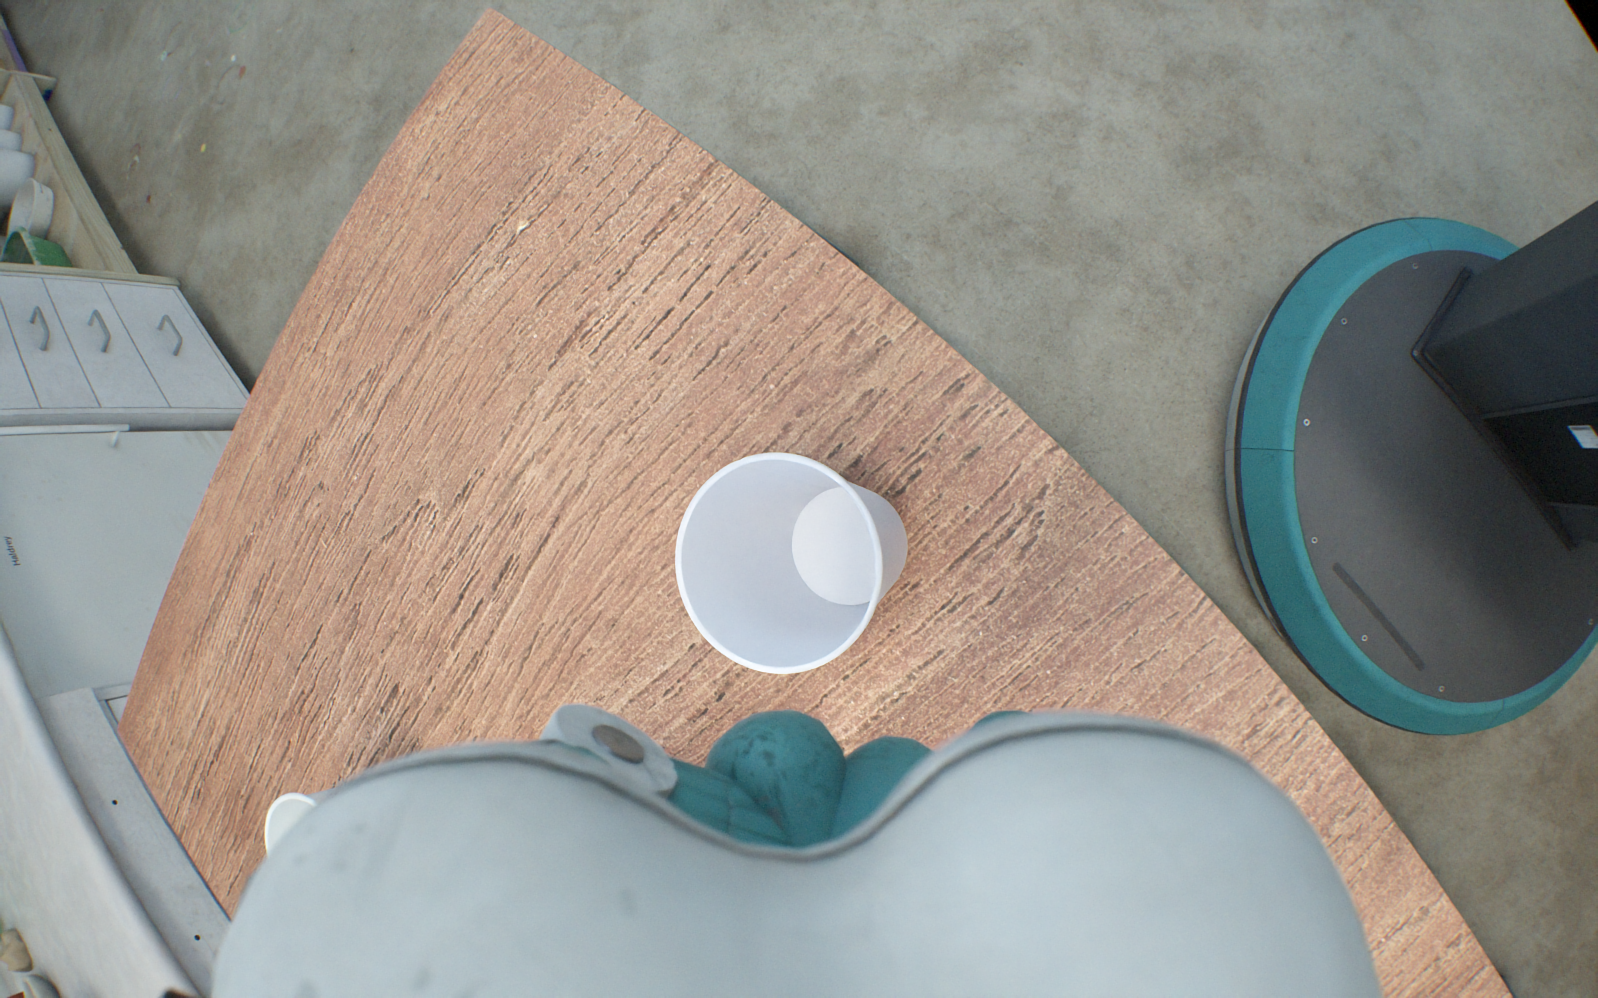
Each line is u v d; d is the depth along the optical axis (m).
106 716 0.944
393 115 1.594
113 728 0.940
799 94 1.261
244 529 0.685
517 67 0.535
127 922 0.754
